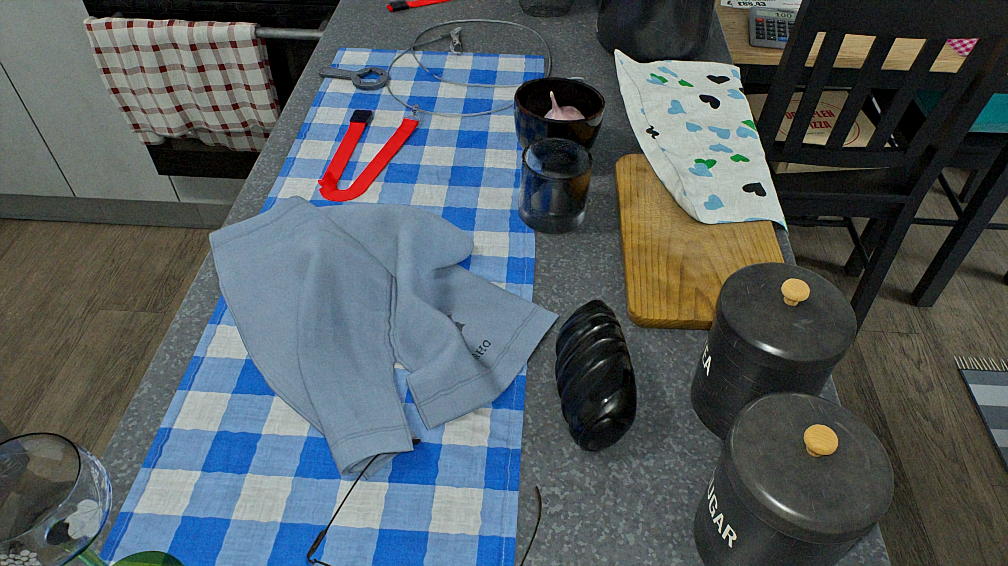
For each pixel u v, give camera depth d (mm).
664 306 667
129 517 532
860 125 1653
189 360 636
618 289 704
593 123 787
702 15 965
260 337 651
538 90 847
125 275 1973
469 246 716
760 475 421
